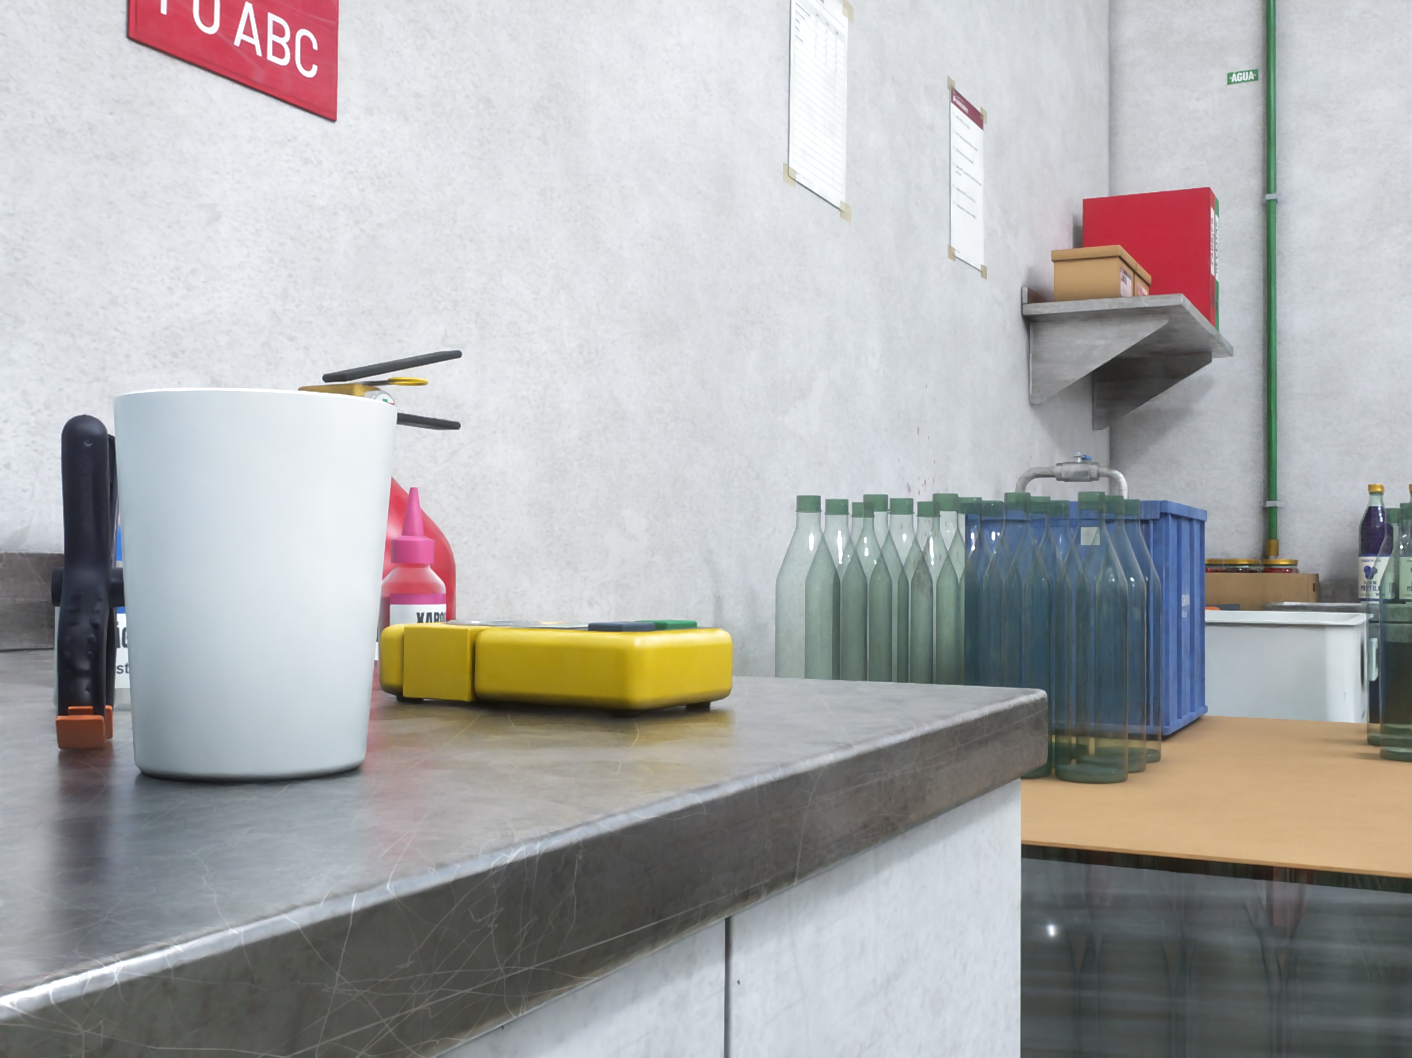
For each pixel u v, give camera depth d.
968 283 2.790
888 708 0.584
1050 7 3.387
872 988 0.509
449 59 1.336
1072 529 2.284
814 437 2.104
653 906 0.344
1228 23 3.862
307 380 1.166
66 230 0.963
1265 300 3.801
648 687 0.536
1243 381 3.818
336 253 1.198
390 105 1.260
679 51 1.738
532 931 0.298
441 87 1.325
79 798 0.345
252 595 0.369
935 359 2.606
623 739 0.472
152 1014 0.211
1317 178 3.758
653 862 0.344
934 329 2.602
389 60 1.259
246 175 1.108
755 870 0.394
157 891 0.248
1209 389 3.853
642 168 1.656
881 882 0.518
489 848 0.290
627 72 1.627
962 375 2.752
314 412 0.374
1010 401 3.055
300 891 0.249
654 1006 0.369
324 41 1.181
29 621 0.917
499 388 1.403
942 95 2.652
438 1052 0.271
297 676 0.375
